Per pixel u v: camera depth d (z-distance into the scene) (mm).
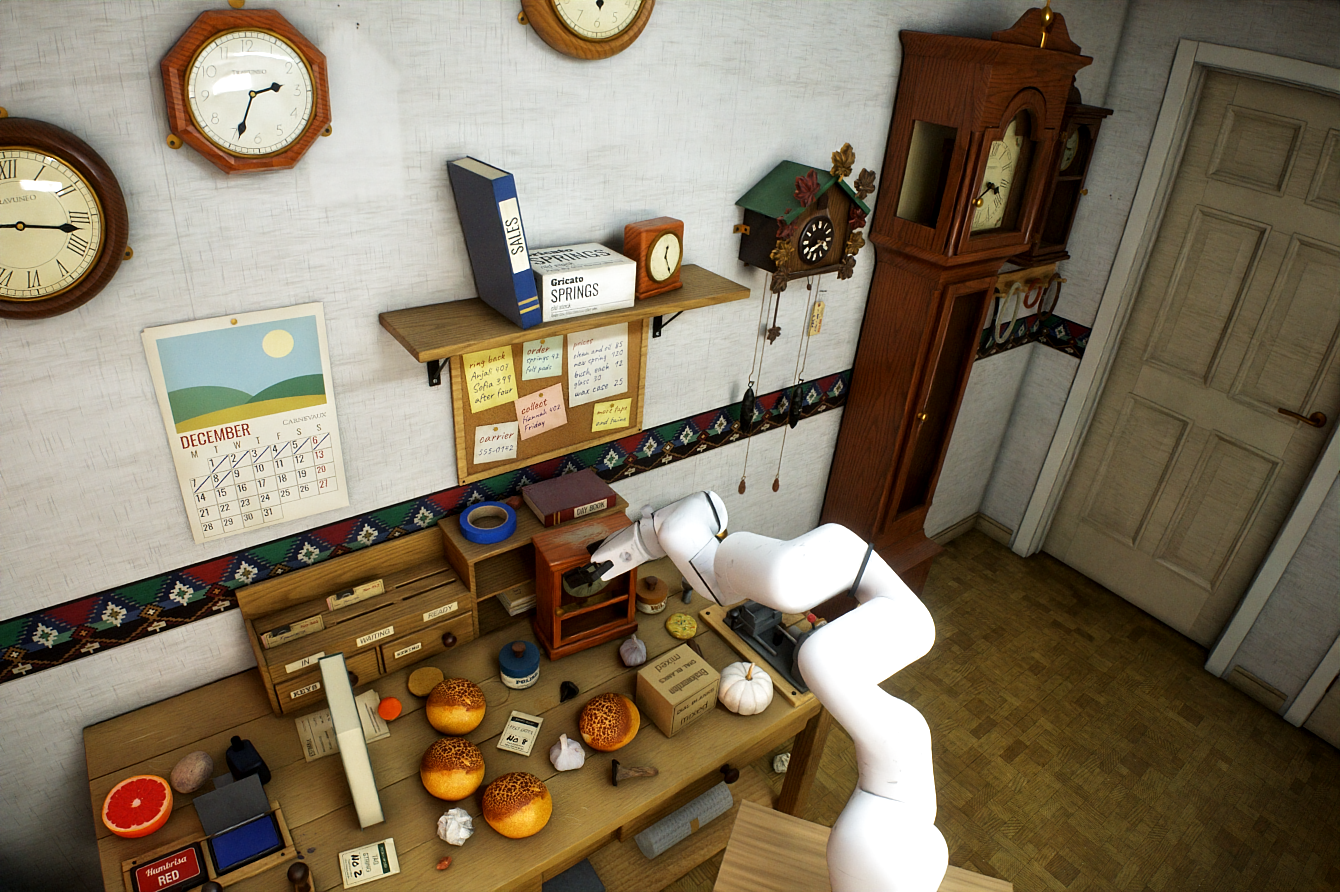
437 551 1562
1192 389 2534
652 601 1626
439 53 1153
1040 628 2764
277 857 1095
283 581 1374
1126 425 2775
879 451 2193
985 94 1616
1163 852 1949
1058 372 2838
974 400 2785
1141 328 2633
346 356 1284
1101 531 2939
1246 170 2226
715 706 1436
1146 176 2385
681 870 1698
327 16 1034
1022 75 1665
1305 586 2265
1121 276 2542
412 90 1154
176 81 918
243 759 1185
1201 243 2399
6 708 1161
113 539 1170
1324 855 1896
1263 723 2366
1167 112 2274
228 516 1269
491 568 1586
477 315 1302
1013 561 3119
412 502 1498
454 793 1201
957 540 3227
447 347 1179
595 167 1411
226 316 1132
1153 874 1890
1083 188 2582
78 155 885
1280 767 2199
